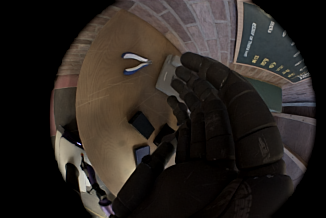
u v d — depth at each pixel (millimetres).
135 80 195
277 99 329
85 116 76
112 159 143
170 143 132
